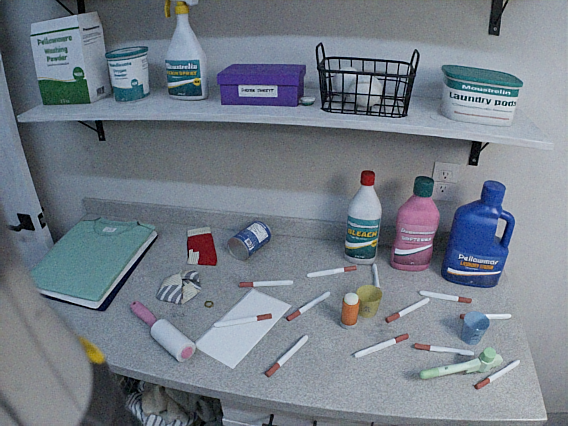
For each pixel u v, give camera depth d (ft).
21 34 3.403
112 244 3.653
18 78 3.688
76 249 3.567
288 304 3.224
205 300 3.254
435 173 3.465
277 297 3.297
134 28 3.237
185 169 3.930
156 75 3.452
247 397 2.496
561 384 4.673
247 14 3.041
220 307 3.189
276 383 2.573
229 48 3.220
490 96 2.472
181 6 2.666
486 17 2.702
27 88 3.738
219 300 3.258
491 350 2.463
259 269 3.604
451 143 3.308
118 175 4.121
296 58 3.176
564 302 3.945
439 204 3.632
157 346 2.815
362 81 2.602
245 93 2.819
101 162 4.073
